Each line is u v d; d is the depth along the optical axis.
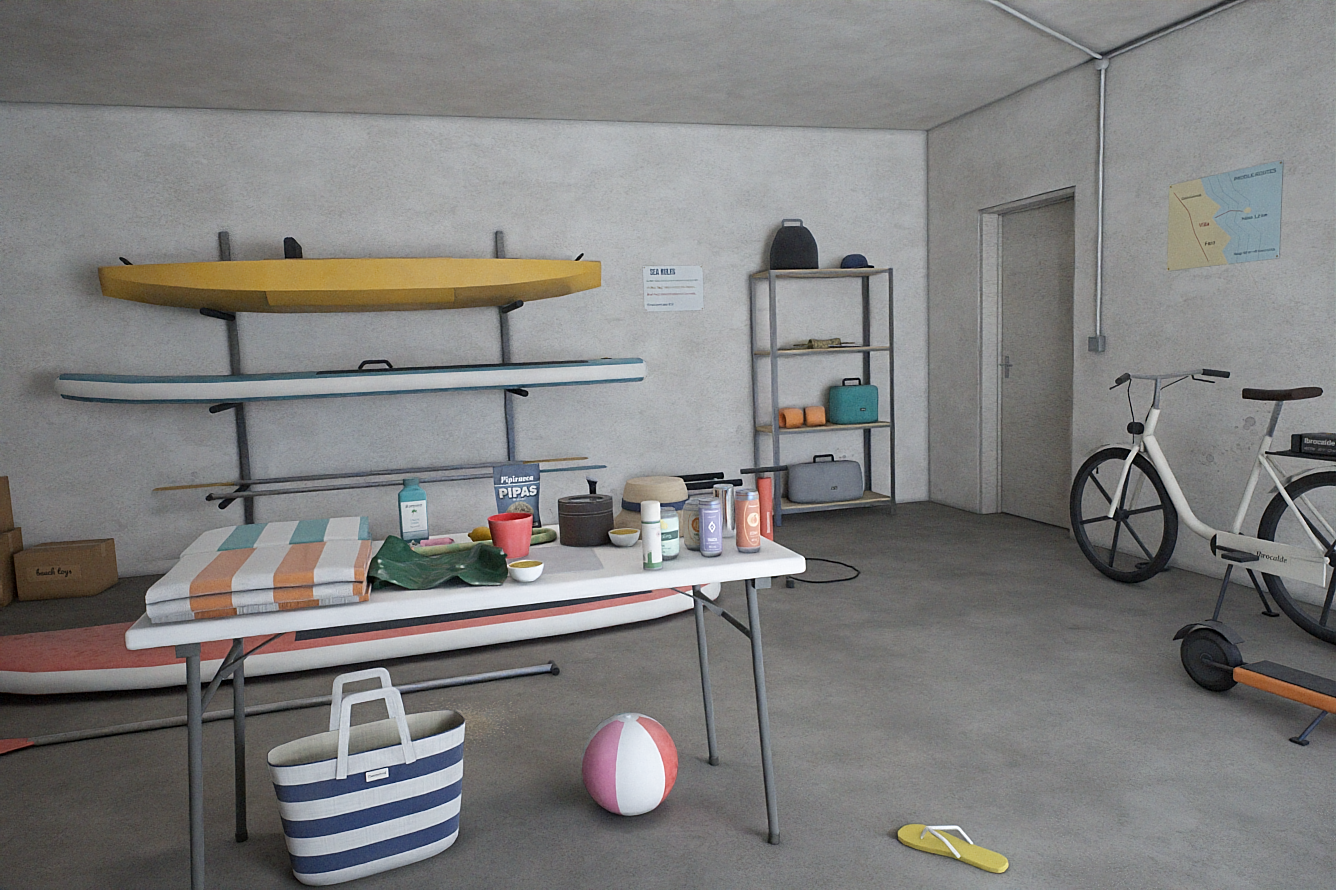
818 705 3.048
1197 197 4.350
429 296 4.943
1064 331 5.497
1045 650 3.489
